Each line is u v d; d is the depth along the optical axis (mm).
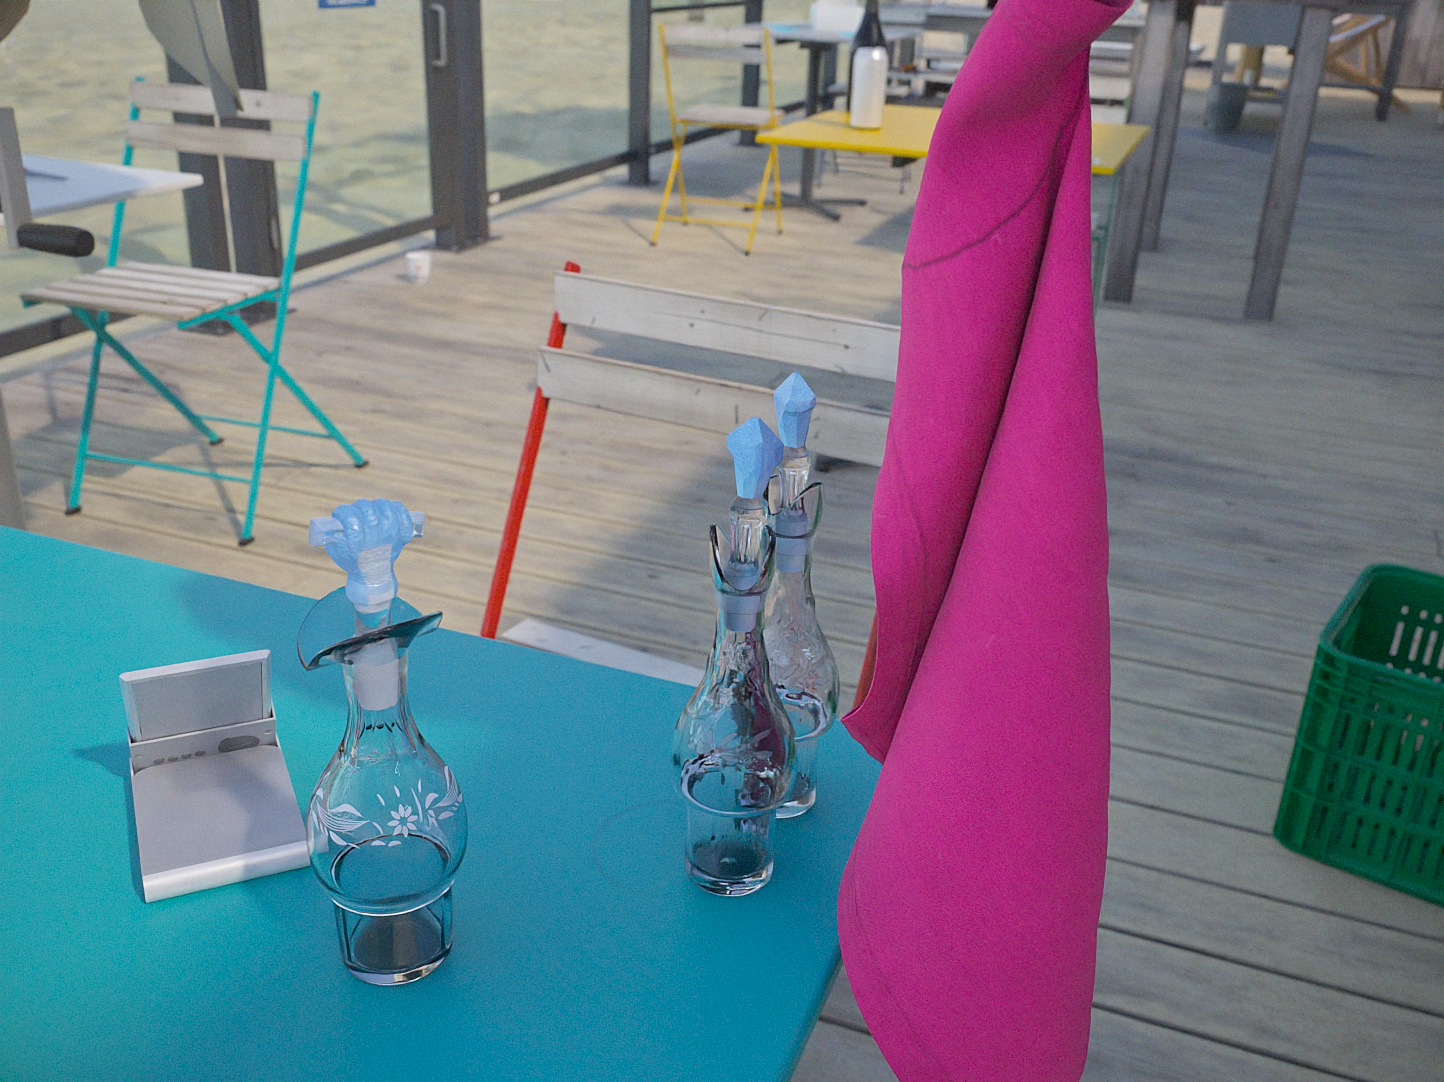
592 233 5377
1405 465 3262
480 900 560
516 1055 484
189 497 2811
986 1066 486
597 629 2355
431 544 2646
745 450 500
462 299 4365
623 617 2395
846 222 5777
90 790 620
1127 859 1813
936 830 466
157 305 2426
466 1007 505
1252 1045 1512
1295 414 3592
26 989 505
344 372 3622
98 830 593
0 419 1357
